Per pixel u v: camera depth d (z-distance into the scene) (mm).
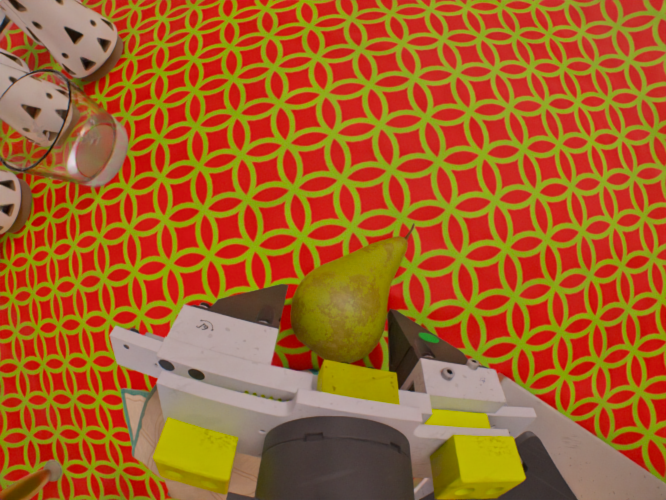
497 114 244
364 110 254
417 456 124
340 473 89
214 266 254
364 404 110
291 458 97
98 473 251
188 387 108
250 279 251
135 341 127
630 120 233
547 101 241
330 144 254
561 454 203
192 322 133
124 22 287
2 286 276
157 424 229
